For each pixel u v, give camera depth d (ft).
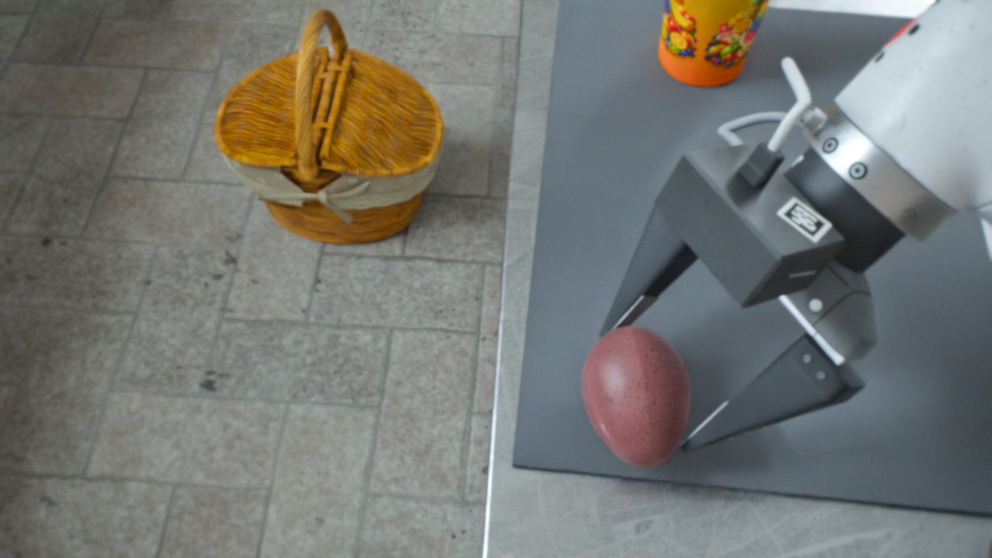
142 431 3.874
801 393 1.415
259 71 4.231
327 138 3.875
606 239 1.928
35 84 5.019
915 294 1.852
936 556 1.574
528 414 1.703
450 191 4.603
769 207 1.238
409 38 5.229
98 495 3.717
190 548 3.597
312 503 3.699
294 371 4.034
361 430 3.878
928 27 1.266
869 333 1.389
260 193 4.143
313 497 3.713
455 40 5.220
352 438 3.857
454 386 3.994
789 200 1.268
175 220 4.499
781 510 1.618
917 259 1.900
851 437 1.678
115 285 4.285
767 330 1.805
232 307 4.219
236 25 5.287
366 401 3.953
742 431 1.492
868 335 1.383
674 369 1.558
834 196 1.351
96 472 3.772
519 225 1.962
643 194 1.996
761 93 2.167
